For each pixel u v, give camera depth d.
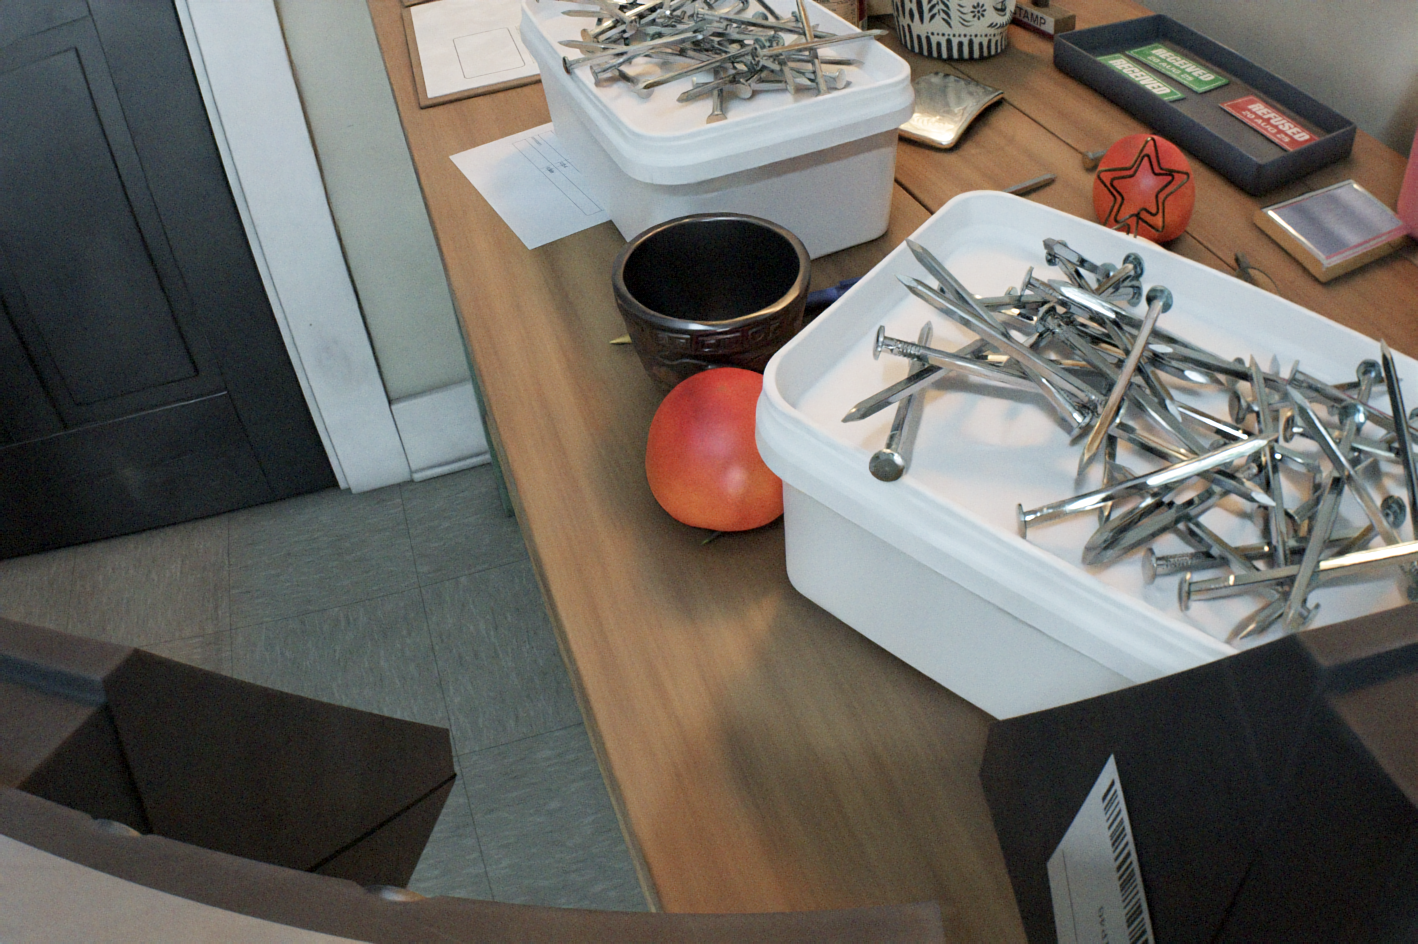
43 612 1.402
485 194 0.548
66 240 1.262
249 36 1.169
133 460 1.461
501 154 0.586
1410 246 0.354
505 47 0.726
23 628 0.065
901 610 0.248
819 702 0.258
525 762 1.109
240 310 1.377
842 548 0.257
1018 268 0.303
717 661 0.278
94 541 1.539
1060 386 0.227
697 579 0.307
